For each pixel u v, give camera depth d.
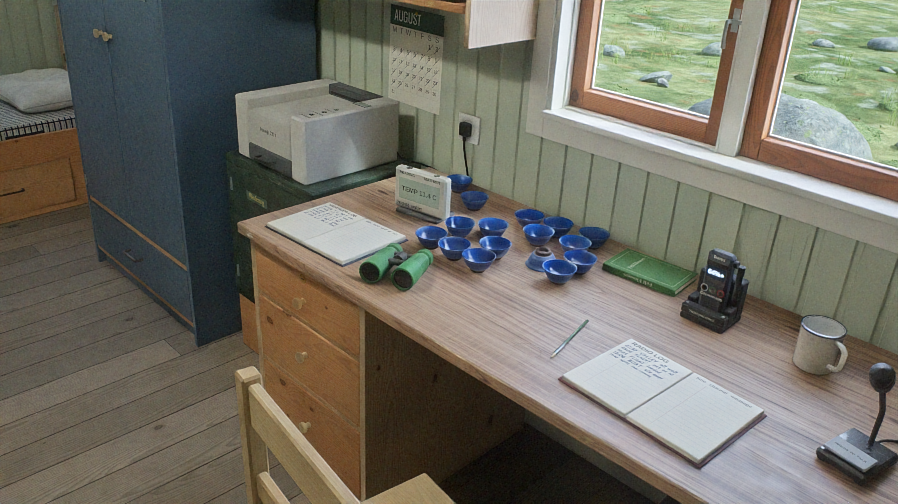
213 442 2.310
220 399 2.500
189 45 2.346
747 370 1.473
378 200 2.161
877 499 1.162
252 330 2.720
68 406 2.424
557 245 1.946
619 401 1.346
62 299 3.020
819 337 1.433
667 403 1.346
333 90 2.513
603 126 1.939
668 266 1.826
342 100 2.477
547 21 1.967
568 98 2.074
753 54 1.663
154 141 2.540
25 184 3.633
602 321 1.617
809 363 1.462
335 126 2.225
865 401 1.395
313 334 1.923
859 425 1.329
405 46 2.381
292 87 2.463
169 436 2.323
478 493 2.171
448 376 2.046
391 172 2.371
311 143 2.185
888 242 1.516
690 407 1.338
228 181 2.514
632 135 1.880
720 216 1.779
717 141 1.783
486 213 2.112
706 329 1.606
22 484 2.104
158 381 2.570
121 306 2.995
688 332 1.592
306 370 2.004
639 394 1.367
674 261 1.905
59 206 3.791
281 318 2.022
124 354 2.702
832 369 1.438
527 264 1.831
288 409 2.146
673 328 1.604
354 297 1.684
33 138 3.586
